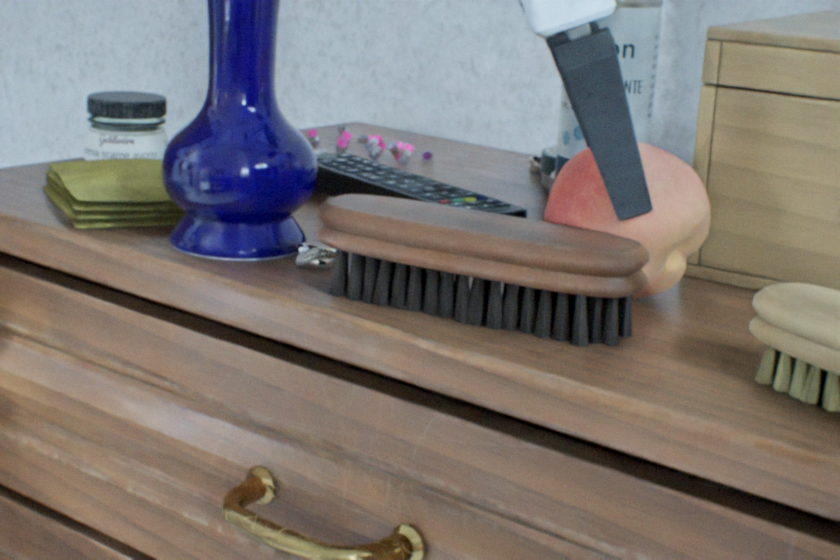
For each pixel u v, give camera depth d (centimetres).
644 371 65.3
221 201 78.8
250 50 79.1
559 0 68.0
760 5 103.6
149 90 146.1
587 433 63.1
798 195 77.4
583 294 67.8
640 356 67.4
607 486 64.1
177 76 143.2
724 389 63.5
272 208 79.7
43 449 90.7
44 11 154.6
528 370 64.9
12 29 158.6
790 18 86.1
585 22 68.2
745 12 104.4
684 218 72.4
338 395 73.7
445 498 71.3
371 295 73.3
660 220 72.0
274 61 80.5
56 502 90.6
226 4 78.4
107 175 90.9
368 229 72.1
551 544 67.6
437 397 71.5
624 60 80.2
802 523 59.3
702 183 80.2
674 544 62.4
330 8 129.2
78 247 83.4
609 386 63.1
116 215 86.0
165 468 84.3
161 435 83.2
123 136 100.7
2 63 160.7
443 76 122.5
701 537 61.5
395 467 72.1
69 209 88.8
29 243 86.3
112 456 87.6
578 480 65.1
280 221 81.6
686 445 60.0
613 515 64.2
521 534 68.6
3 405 93.9
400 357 69.2
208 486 82.1
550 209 75.1
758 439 58.1
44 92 156.8
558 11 68.0
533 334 69.4
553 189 75.4
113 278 81.9
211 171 78.4
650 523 63.0
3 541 95.1
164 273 79.0
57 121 156.2
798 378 62.7
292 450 77.5
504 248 68.7
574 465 65.1
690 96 108.3
